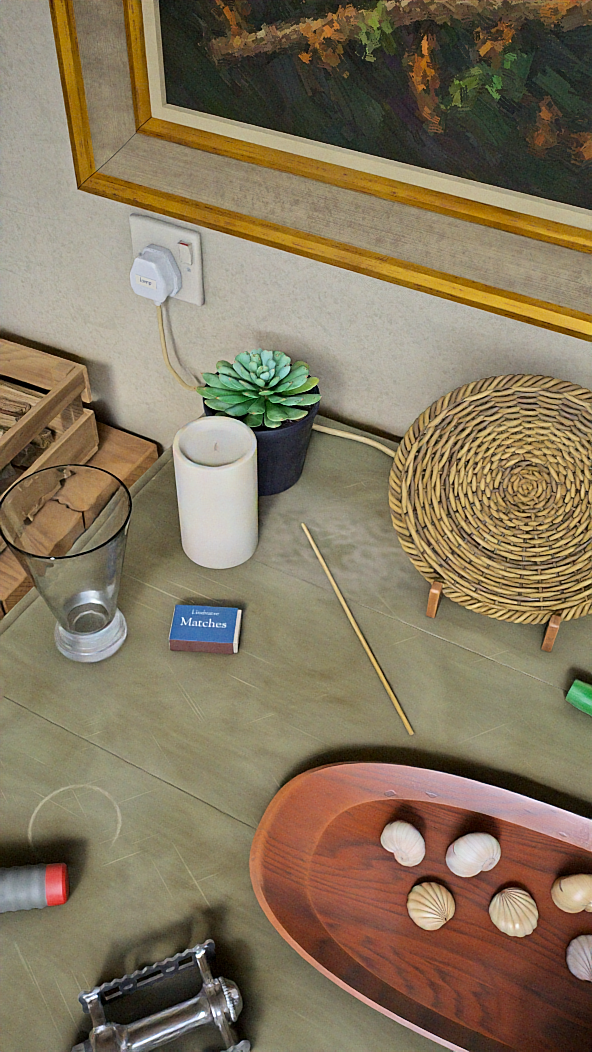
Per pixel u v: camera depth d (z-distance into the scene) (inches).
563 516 30.53
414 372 38.19
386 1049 22.60
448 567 31.50
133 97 34.68
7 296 47.55
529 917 24.11
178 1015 22.14
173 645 30.35
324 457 37.07
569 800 27.14
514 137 29.57
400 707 29.21
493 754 28.13
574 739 28.52
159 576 32.73
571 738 28.54
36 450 46.57
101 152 36.75
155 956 24.00
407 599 32.18
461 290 32.30
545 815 26.10
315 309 38.61
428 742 28.37
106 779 27.38
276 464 34.19
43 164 40.83
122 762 27.76
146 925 24.53
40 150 40.41
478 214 31.04
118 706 29.09
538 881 25.07
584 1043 22.39
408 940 23.97
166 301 42.41
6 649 30.50
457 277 32.36
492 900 24.53
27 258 45.07
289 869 25.05
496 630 31.32
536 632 31.29
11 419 44.48
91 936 24.32
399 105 30.71
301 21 30.54
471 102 29.53
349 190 33.01
